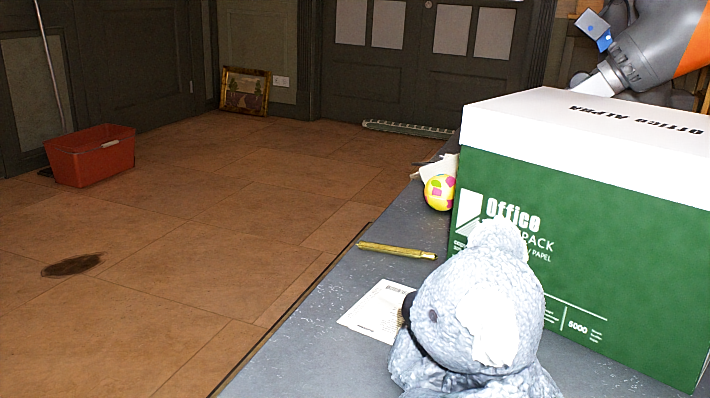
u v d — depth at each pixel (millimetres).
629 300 573
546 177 601
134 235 2506
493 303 360
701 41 788
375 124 4341
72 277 2151
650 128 586
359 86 4416
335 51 4386
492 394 411
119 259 2298
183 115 4378
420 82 4216
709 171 493
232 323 1925
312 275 2255
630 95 1269
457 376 467
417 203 990
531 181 615
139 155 3540
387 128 4316
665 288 545
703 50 795
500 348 365
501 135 625
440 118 4254
